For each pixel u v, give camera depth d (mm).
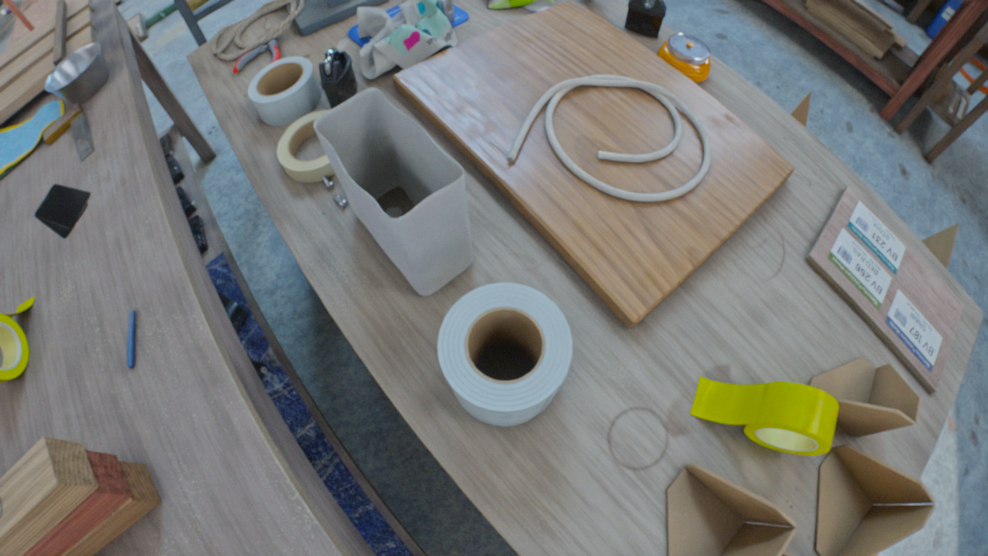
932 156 1503
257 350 976
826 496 353
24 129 574
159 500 331
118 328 411
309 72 548
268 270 1313
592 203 474
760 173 496
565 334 336
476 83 556
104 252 455
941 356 399
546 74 564
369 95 390
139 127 553
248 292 1041
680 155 505
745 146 515
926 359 399
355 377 1174
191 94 1717
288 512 339
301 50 646
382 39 575
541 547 356
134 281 437
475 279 466
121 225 472
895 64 1563
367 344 438
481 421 404
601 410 408
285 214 505
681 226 462
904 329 417
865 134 1590
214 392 384
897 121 1651
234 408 378
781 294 454
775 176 495
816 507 352
